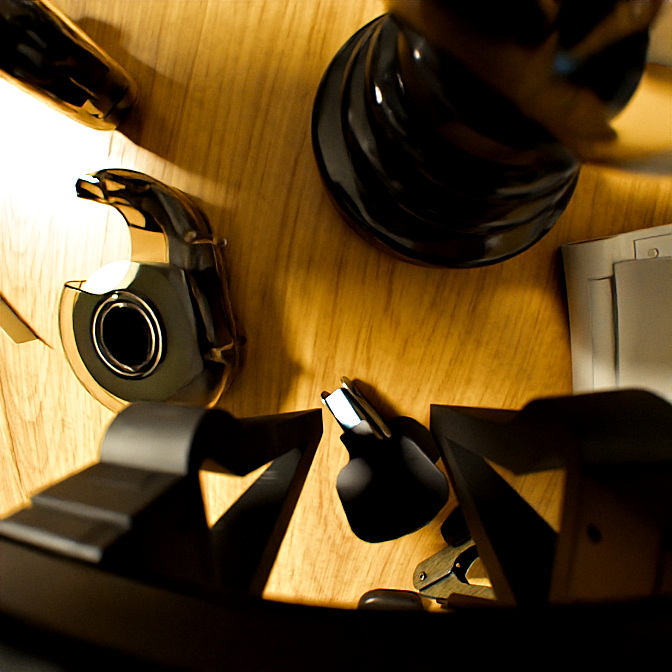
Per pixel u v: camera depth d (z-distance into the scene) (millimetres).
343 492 89
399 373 119
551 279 108
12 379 134
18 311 126
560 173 61
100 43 100
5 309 123
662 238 85
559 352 113
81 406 133
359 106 73
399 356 117
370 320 116
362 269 112
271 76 101
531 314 111
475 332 114
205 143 107
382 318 115
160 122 106
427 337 115
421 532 133
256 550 60
